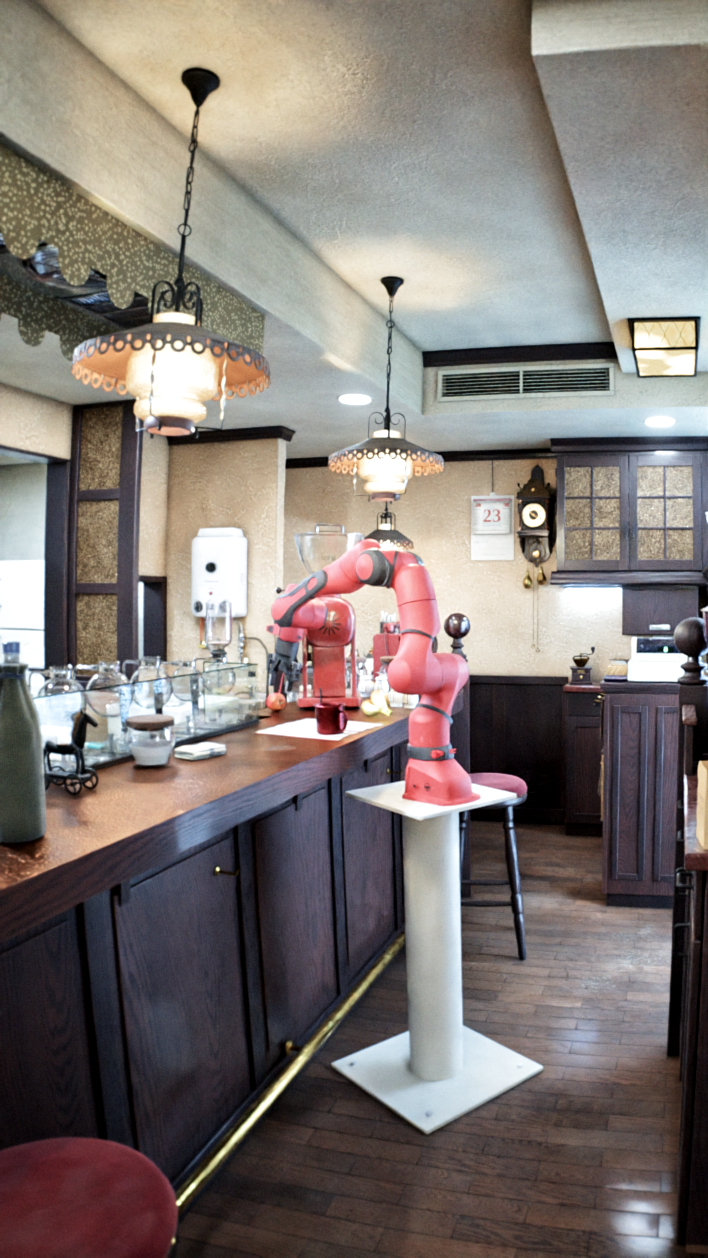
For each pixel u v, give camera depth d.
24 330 1.985
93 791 1.451
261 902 2.014
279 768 1.752
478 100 1.848
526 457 5.054
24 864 1.022
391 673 2.147
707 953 1.406
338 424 4.241
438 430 4.447
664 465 4.599
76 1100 1.274
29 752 1.126
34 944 1.218
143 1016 1.491
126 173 1.716
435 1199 1.663
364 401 3.720
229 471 4.311
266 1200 1.623
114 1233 0.749
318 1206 1.617
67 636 3.549
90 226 1.650
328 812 2.478
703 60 1.460
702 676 2.334
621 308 2.969
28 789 1.123
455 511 5.134
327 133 1.975
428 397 4.051
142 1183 0.836
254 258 2.344
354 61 1.671
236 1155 1.774
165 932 1.592
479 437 4.659
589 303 3.336
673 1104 2.048
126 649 3.490
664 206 2.121
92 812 1.308
